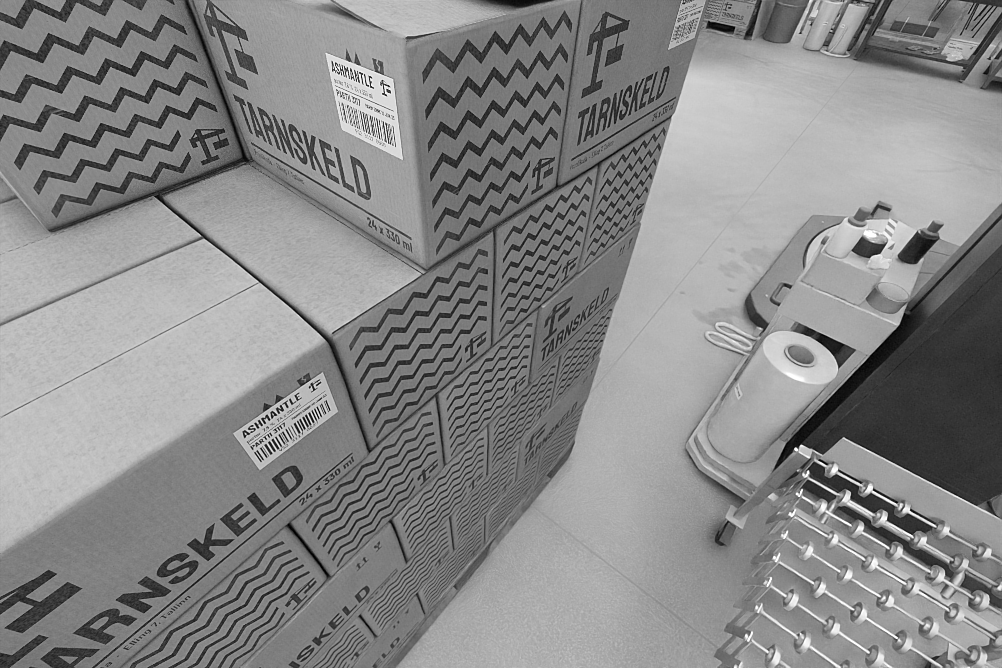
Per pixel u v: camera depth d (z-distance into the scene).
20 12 0.473
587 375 1.426
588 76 0.604
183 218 0.628
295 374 0.465
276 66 0.525
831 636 0.993
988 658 1.279
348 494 0.674
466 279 0.628
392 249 0.583
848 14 5.556
